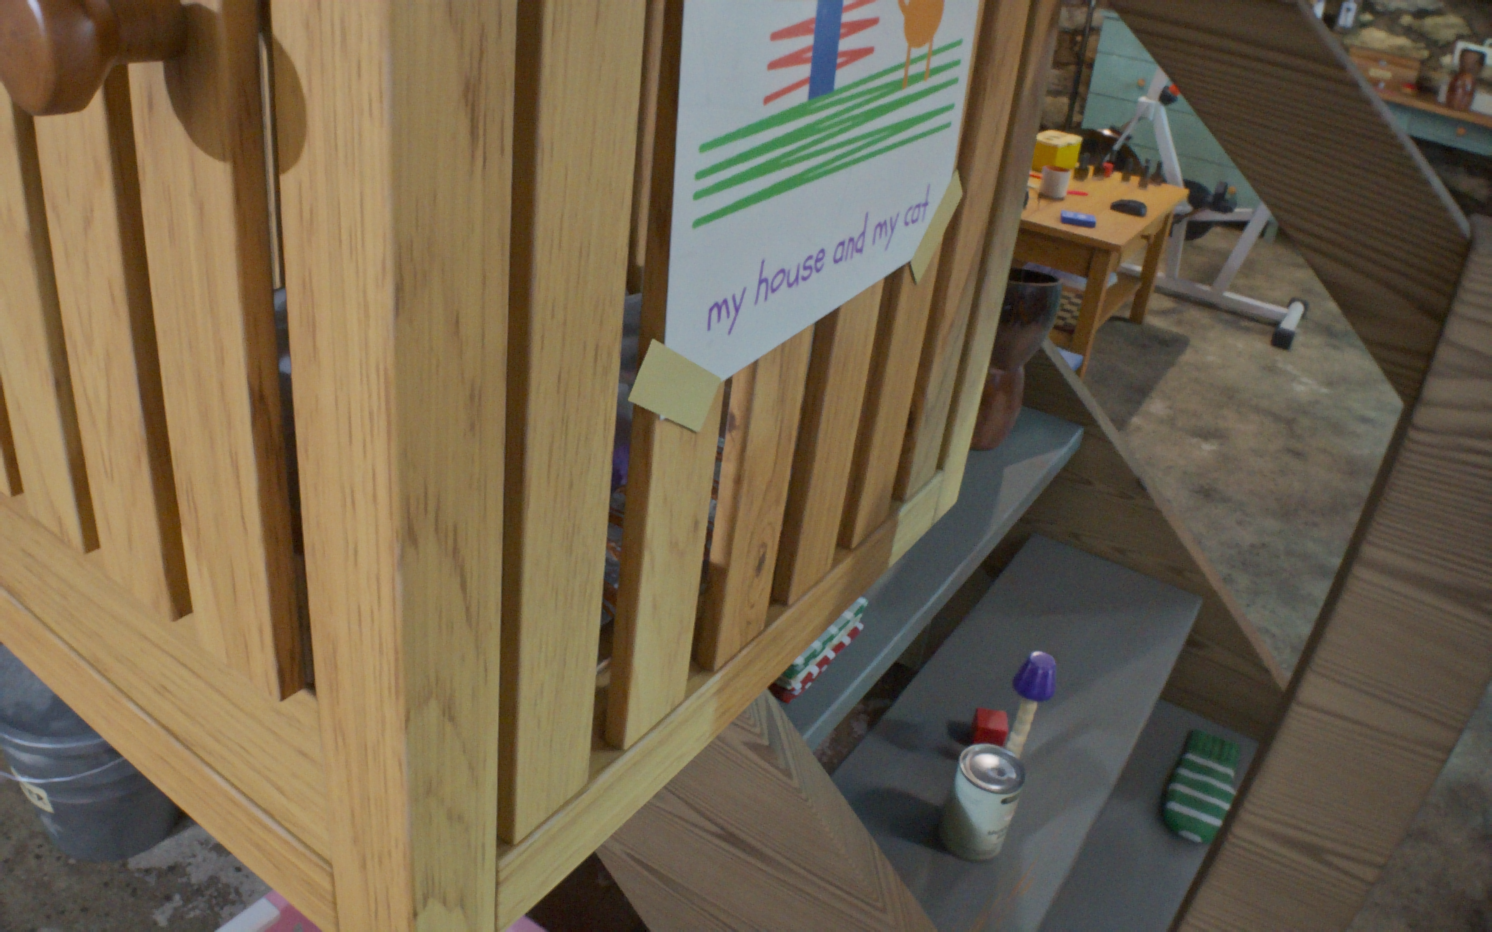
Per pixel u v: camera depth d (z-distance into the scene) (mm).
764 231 359
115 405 317
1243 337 3582
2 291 344
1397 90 4214
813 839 944
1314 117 485
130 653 404
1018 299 1361
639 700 405
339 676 306
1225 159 4634
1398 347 492
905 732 1284
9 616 479
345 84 225
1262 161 507
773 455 426
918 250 473
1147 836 1391
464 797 328
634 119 287
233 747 373
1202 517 2514
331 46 224
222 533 300
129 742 433
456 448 271
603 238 293
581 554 338
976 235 533
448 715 307
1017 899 1067
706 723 459
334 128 231
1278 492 2637
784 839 966
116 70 268
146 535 332
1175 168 3729
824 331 438
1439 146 4428
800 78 345
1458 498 473
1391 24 4403
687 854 1057
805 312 404
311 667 319
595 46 265
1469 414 460
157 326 286
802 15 333
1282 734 566
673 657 416
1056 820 1163
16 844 1532
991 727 1243
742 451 407
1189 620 1496
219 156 244
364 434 260
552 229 275
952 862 1110
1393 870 1558
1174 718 1600
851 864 926
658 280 328
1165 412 3017
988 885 1083
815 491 473
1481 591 477
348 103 226
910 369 518
